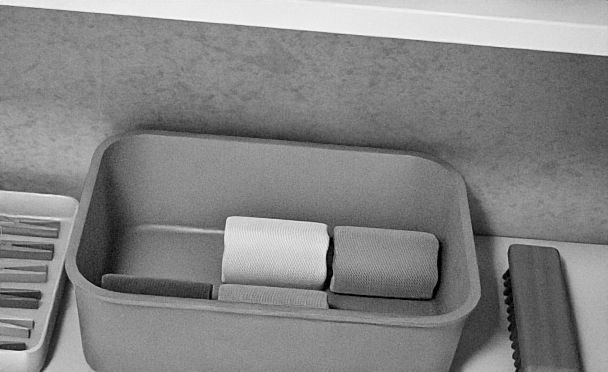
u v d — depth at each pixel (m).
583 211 1.143
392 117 1.087
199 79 1.068
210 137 1.072
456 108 1.080
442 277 1.053
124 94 1.079
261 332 0.921
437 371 0.955
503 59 1.051
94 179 1.009
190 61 1.058
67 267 0.919
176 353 0.937
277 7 0.734
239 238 1.035
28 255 1.067
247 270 1.035
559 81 1.063
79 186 1.137
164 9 0.736
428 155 1.078
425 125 1.091
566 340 1.000
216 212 1.109
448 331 0.925
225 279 1.050
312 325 0.915
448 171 1.061
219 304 0.901
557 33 0.741
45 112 1.091
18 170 1.128
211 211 1.109
